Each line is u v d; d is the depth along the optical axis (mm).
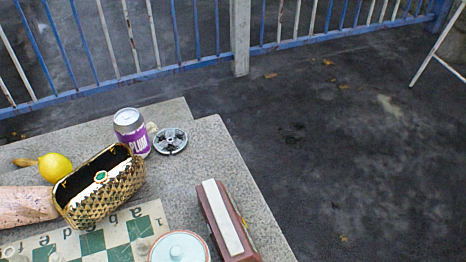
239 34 1945
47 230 642
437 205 1485
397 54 2356
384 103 1982
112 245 622
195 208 679
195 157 771
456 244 1347
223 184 719
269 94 2043
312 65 2250
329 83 2115
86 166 615
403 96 2027
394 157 1691
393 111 1932
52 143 1201
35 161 1104
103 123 1270
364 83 2116
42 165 674
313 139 1786
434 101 1995
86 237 632
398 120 1880
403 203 1500
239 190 708
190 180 727
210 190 621
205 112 1940
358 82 2123
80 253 609
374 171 1632
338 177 1612
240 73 2149
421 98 2015
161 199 694
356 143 1762
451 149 1721
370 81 2130
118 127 686
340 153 1716
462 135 1792
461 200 1498
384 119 1886
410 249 1343
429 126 1844
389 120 1880
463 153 1700
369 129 1832
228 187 713
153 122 1269
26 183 721
